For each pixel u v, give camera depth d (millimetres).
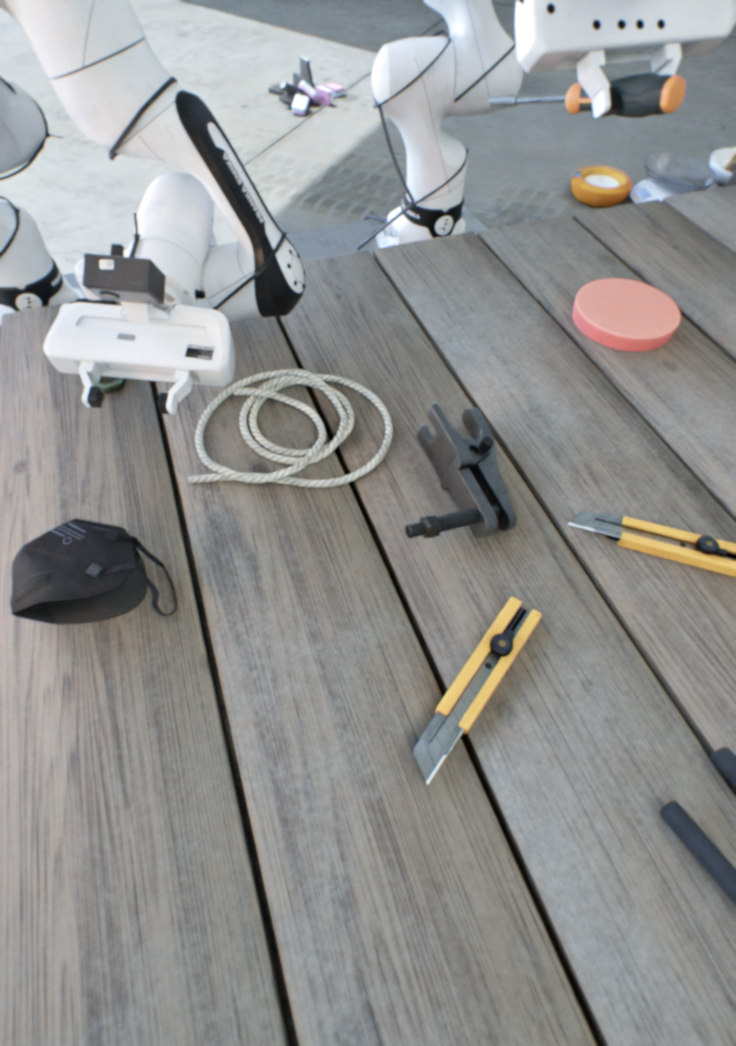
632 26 513
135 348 635
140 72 595
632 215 1083
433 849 465
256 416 755
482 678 537
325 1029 399
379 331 864
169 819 473
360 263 974
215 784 489
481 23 924
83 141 2552
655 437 739
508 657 545
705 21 525
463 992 412
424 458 714
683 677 551
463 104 990
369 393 770
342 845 466
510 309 900
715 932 434
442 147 1040
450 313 891
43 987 409
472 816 479
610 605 606
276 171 2404
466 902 444
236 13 3726
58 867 452
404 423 750
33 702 528
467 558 628
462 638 573
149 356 631
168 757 502
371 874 454
